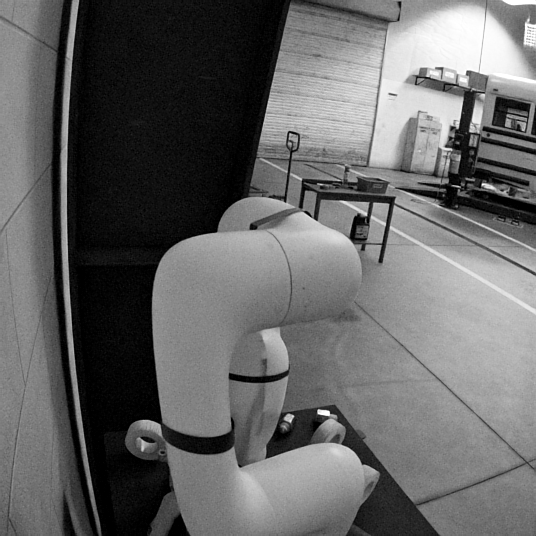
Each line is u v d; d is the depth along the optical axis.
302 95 11.821
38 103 0.581
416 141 12.940
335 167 12.152
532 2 10.933
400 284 4.435
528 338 3.555
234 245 0.327
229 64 0.896
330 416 0.851
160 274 0.322
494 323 3.785
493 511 1.771
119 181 0.912
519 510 1.762
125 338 1.043
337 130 12.515
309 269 0.346
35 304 0.614
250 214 0.417
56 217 0.888
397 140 13.291
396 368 2.951
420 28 12.342
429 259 5.336
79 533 0.820
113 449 0.718
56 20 0.640
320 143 12.490
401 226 6.729
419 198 9.303
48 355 0.723
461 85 12.713
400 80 12.788
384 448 2.195
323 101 12.063
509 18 13.131
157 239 0.984
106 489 1.193
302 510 0.346
